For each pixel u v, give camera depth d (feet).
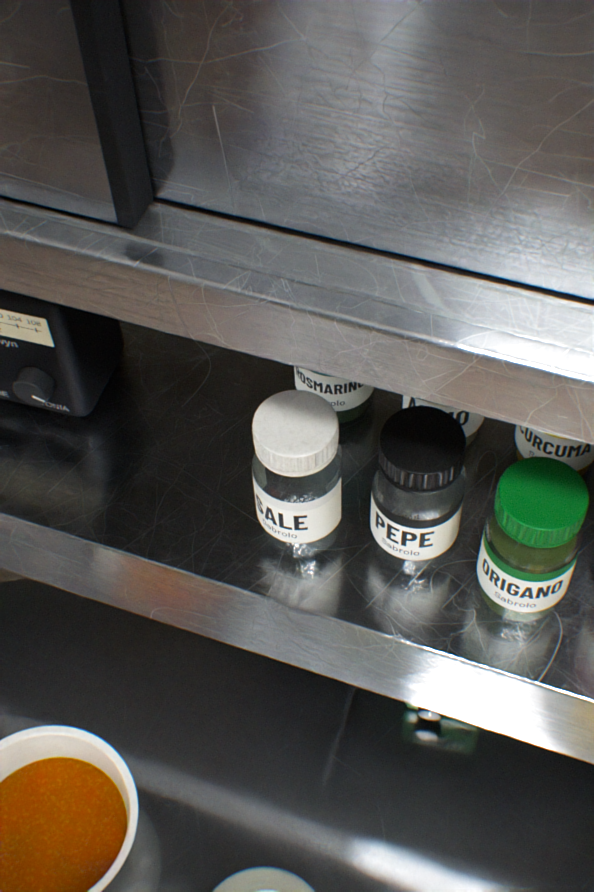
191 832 3.266
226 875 3.191
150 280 1.685
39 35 1.465
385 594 2.638
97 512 2.799
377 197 1.575
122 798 3.206
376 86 1.429
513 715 2.657
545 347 1.554
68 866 3.102
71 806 3.201
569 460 2.685
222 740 3.427
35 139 1.622
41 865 3.106
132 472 2.867
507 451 2.870
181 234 1.705
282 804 3.306
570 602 2.611
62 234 1.718
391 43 1.372
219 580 2.674
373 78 1.422
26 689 3.546
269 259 1.668
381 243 1.642
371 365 1.657
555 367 1.535
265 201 1.659
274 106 1.513
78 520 2.787
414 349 1.595
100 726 3.466
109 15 1.447
